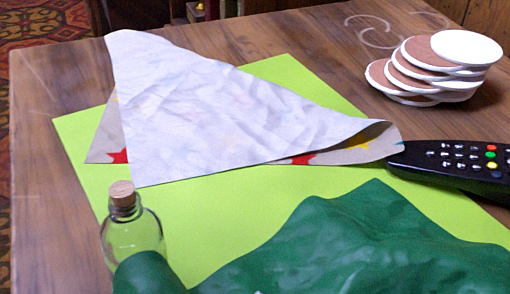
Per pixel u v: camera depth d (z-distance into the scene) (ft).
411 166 1.434
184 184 1.437
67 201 1.385
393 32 2.242
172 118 1.662
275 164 1.516
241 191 1.422
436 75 1.719
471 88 1.707
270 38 2.163
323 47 2.114
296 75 1.916
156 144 1.561
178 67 1.882
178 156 1.520
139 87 1.815
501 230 1.337
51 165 1.496
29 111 1.702
